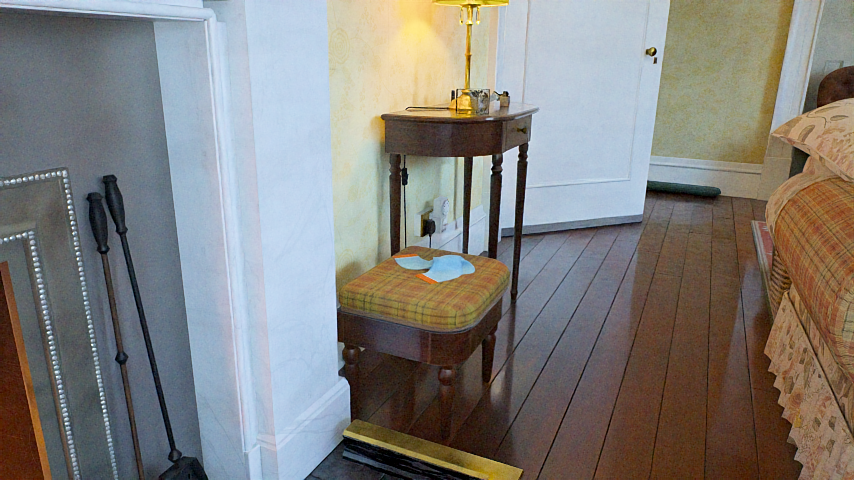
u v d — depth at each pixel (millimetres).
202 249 1122
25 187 862
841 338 1064
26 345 888
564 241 3155
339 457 1424
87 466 1016
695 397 1730
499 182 1962
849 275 1052
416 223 2243
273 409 1227
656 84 3292
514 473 1270
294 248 1215
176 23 1005
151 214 1079
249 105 1046
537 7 2893
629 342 2054
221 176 1058
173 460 1100
